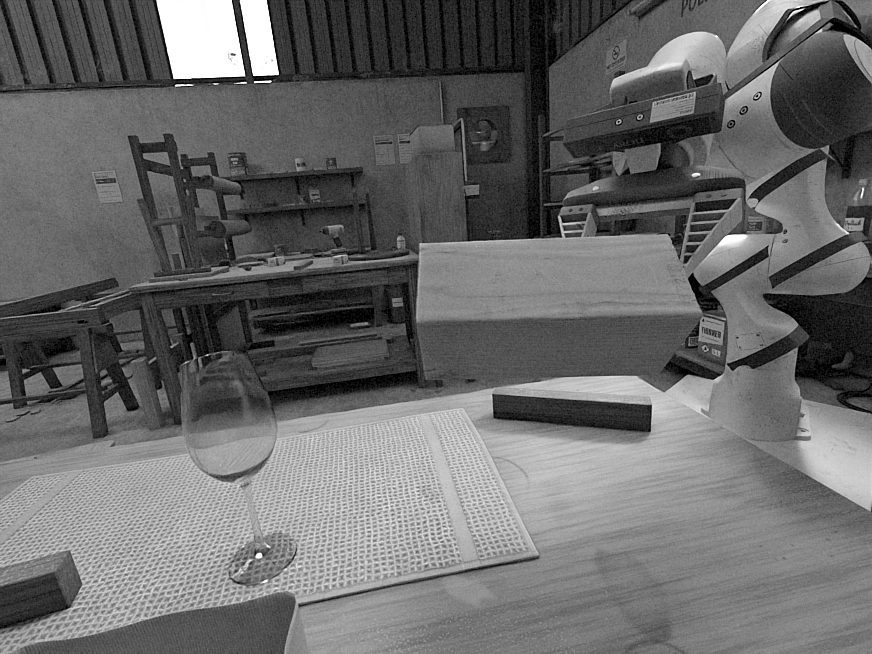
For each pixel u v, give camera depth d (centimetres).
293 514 52.1
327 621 38.2
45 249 426.4
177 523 52.4
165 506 55.8
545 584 40.0
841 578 38.0
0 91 395.1
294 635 21.9
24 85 398.4
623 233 326.1
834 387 180.0
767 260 75.6
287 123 435.3
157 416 248.8
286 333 440.5
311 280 244.5
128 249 439.1
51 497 60.0
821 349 196.5
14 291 430.9
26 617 40.4
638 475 54.2
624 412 64.2
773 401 80.8
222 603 40.6
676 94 34.4
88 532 52.2
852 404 167.8
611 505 49.4
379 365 265.8
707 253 35.2
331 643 36.2
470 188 391.2
